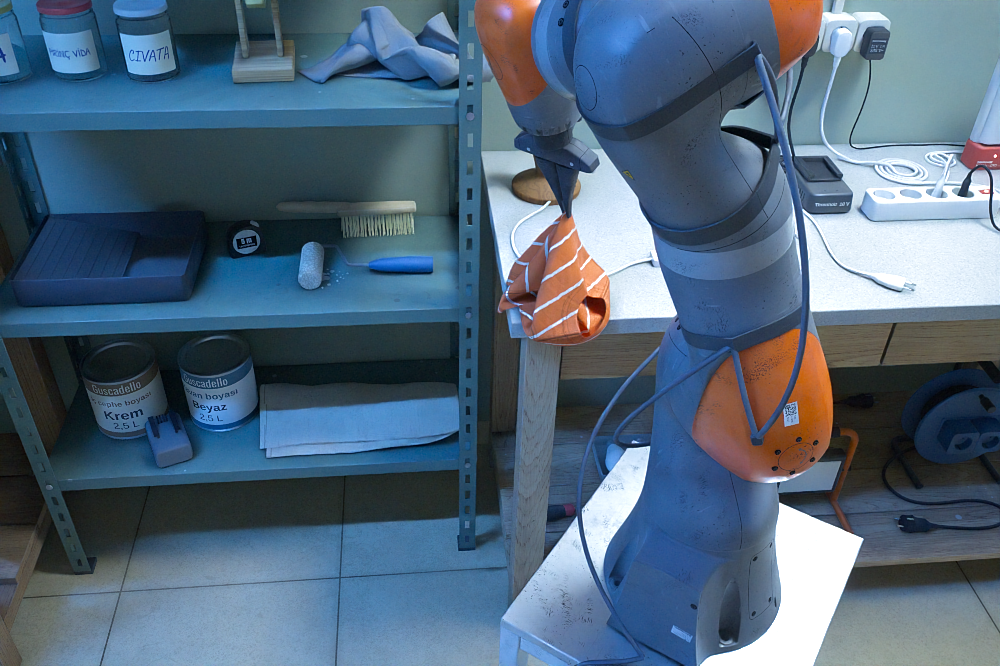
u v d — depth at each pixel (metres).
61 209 1.897
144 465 1.920
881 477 2.161
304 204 1.863
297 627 1.965
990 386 2.130
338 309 1.702
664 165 0.773
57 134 1.799
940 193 1.719
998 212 1.760
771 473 0.961
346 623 1.976
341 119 1.467
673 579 1.079
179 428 1.928
